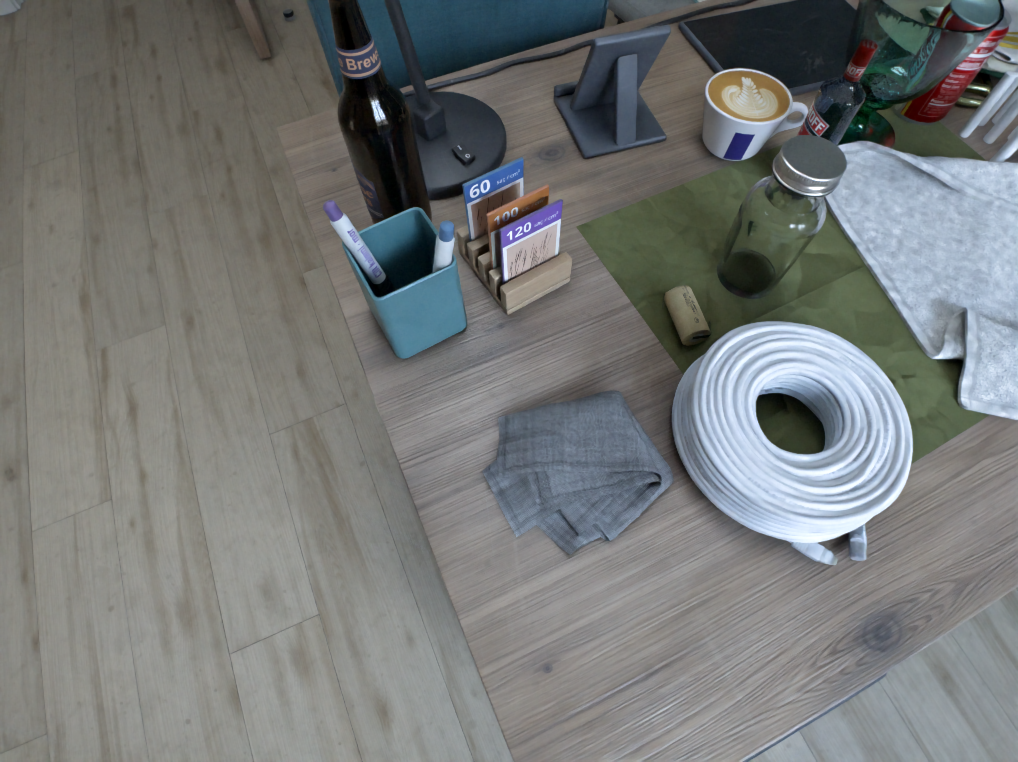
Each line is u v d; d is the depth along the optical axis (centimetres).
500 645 38.1
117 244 153.6
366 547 114.0
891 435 38.5
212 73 188.5
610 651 37.8
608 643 38.0
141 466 123.1
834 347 41.6
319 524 116.4
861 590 39.0
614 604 39.2
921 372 46.8
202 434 126.4
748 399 40.1
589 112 61.7
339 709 100.6
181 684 102.8
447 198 57.2
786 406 45.7
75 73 192.4
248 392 131.0
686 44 68.5
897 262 51.7
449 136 58.4
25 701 101.5
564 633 38.4
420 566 112.0
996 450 43.4
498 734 98.2
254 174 164.5
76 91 187.3
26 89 189.5
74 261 151.3
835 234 53.9
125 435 126.7
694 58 67.1
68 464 123.7
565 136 61.1
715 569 40.0
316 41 194.9
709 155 59.3
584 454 42.4
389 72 82.5
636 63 53.7
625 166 58.8
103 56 196.4
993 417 44.8
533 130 61.7
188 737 98.7
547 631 38.5
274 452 124.1
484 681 37.1
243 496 119.5
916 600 38.6
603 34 69.8
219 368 134.2
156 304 143.6
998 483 42.2
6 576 112.4
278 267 148.0
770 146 59.8
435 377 47.8
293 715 100.2
